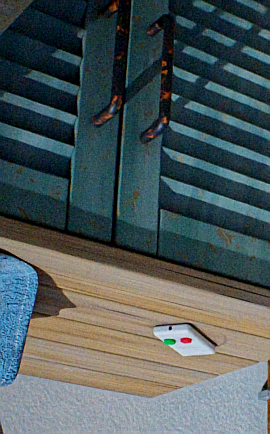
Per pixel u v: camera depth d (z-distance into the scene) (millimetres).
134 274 886
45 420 1235
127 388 1282
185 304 962
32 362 1168
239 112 1038
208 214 975
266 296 977
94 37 933
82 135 894
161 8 997
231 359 1146
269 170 1039
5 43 874
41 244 833
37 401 1235
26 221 840
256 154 1027
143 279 897
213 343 1086
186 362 1160
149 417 1333
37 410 1232
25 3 352
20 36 880
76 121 896
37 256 845
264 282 987
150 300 951
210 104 1017
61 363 1170
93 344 1094
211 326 1029
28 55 887
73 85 903
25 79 876
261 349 1107
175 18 1008
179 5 1022
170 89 923
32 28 898
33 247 828
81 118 899
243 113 1041
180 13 1024
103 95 921
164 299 948
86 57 920
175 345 1056
